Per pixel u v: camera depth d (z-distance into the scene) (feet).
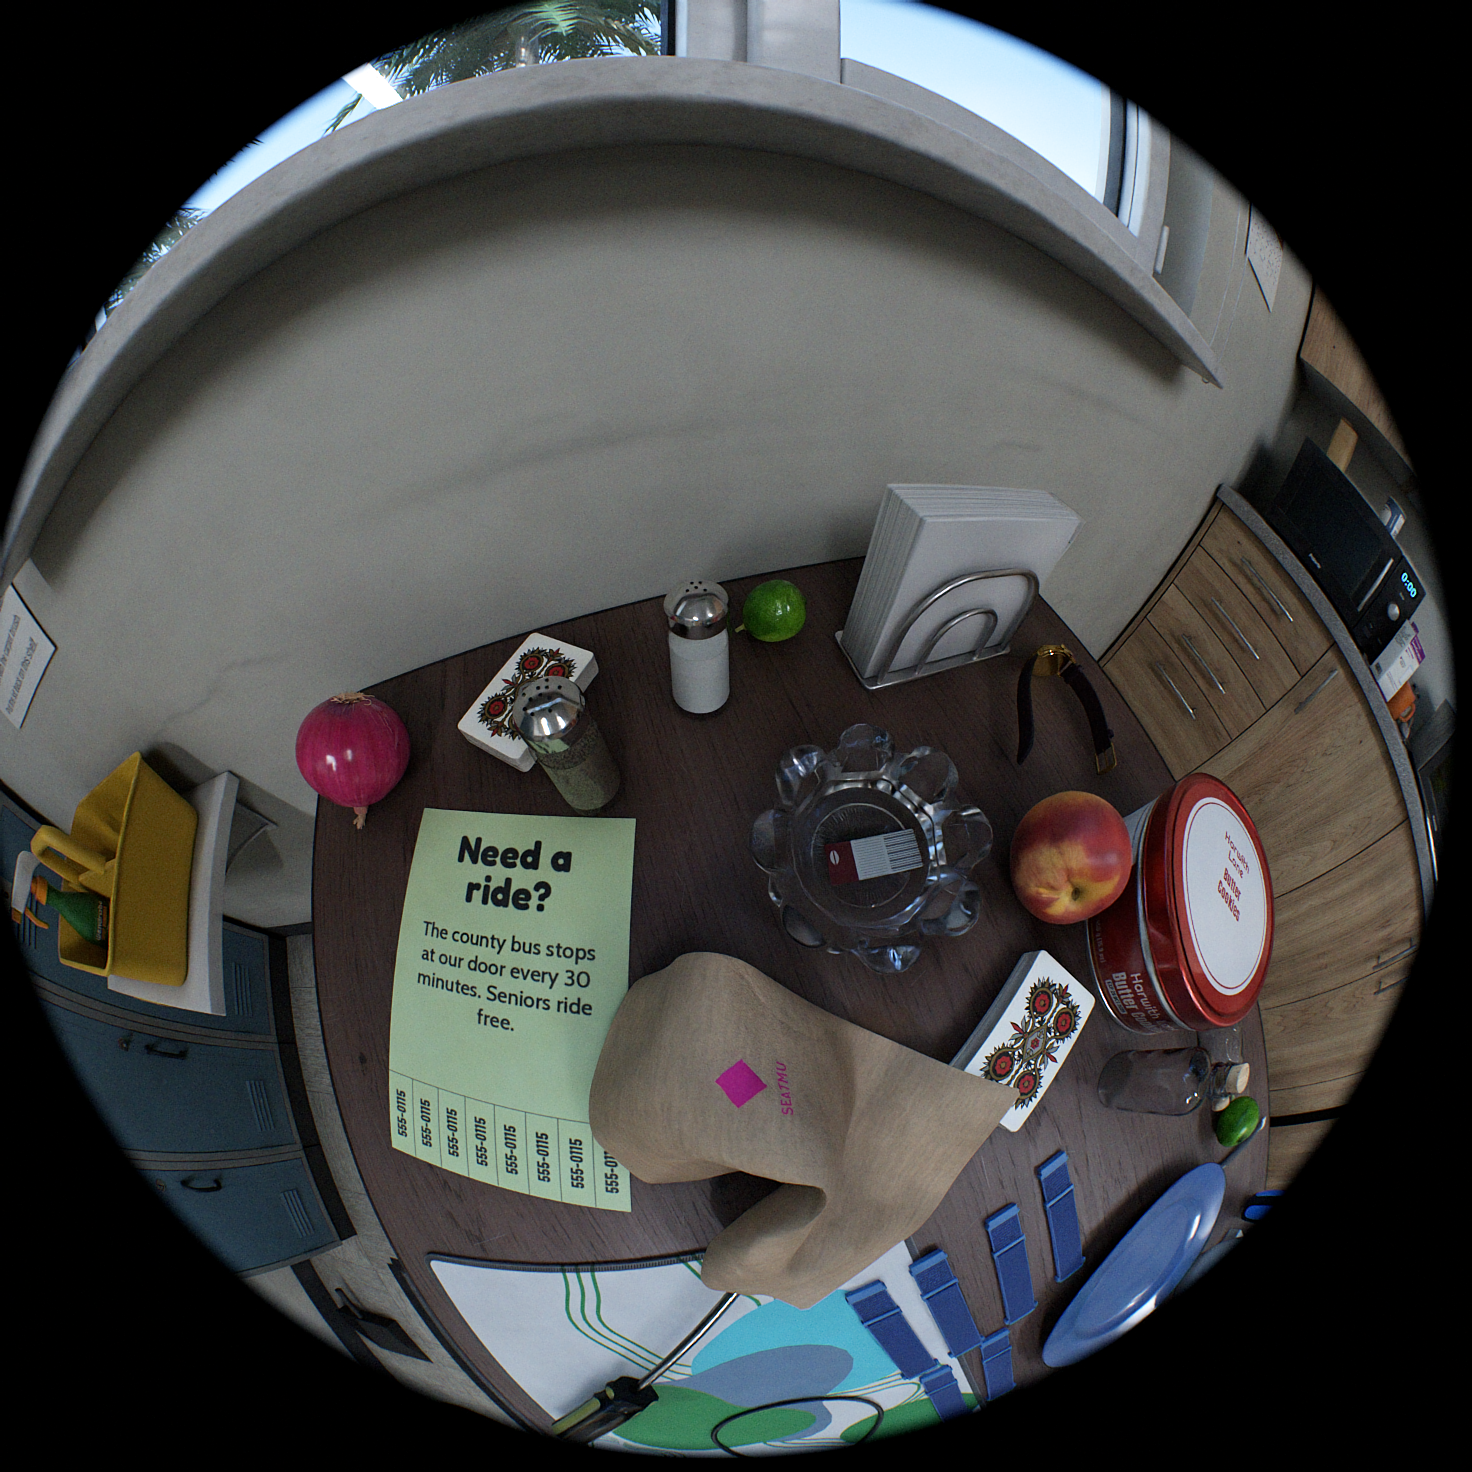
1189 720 2.397
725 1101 0.331
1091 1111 0.380
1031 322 0.641
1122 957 0.476
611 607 1.127
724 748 0.835
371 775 0.634
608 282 0.483
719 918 0.661
